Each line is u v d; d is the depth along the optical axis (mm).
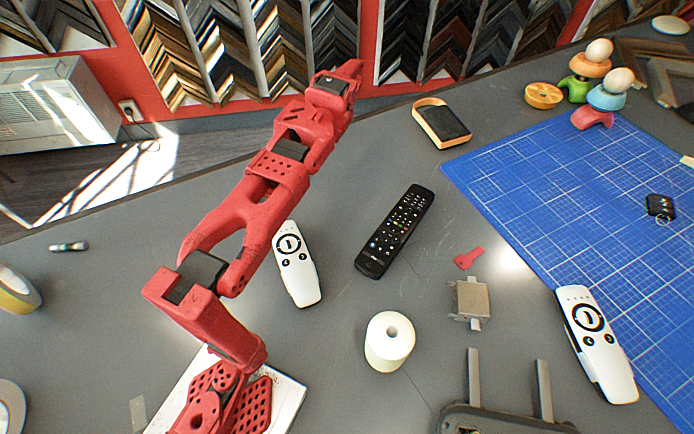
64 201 1706
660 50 877
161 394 442
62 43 1479
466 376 453
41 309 508
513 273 539
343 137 720
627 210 604
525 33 1799
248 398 408
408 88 1992
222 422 359
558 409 431
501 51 1883
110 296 519
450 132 669
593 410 430
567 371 456
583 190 631
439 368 459
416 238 576
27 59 1518
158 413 415
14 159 1875
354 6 1549
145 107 1805
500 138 717
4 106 1478
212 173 663
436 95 802
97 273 541
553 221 591
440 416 398
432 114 700
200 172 664
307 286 501
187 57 1596
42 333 488
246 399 408
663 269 538
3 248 568
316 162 325
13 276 507
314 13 1540
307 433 417
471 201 617
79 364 464
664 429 418
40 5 1355
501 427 381
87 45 1503
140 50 1538
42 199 1714
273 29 1562
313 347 475
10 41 1439
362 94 1971
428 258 555
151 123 1883
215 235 288
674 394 437
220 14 1475
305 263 522
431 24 1691
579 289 492
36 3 1327
